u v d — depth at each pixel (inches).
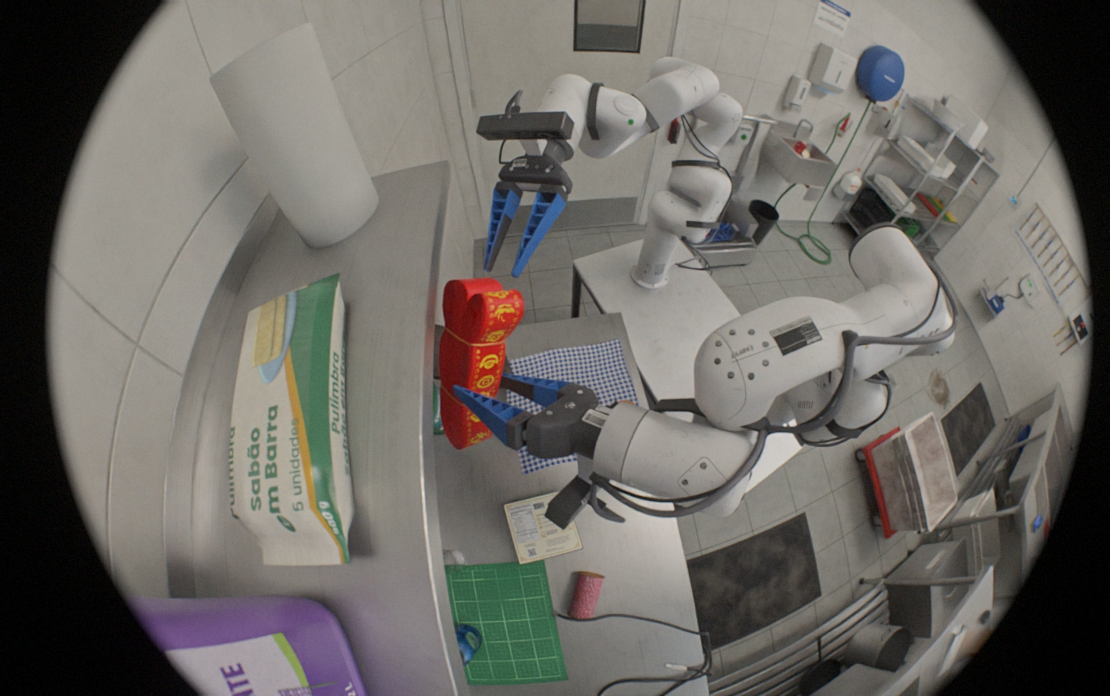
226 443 7.15
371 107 25.08
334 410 7.39
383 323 9.85
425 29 39.56
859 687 13.22
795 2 35.90
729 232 84.55
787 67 51.00
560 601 20.50
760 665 30.50
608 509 12.01
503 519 24.07
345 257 11.46
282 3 8.35
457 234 67.28
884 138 65.05
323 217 10.69
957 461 50.48
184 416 6.54
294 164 8.34
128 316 4.29
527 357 31.86
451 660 5.04
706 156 25.91
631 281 40.32
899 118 57.30
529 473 26.21
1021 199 38.10
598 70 53.29
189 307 7.51
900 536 44.10
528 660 17.39
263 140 6.95
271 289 10.67
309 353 7.14
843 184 81.15
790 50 46.91
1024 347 47.24
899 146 62.42
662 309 38.21
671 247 34.33
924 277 8.39
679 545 22.85
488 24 41.70
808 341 8.04
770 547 48.75
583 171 75.44
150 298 5.38
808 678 26.20
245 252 11.06
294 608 4.05
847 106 57.91
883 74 41.51
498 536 23.29
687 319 37.54
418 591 5.88
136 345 4.64
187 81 4.69
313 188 9.53
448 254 57.66
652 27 45.34
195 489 5.96
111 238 3.20
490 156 67.43
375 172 27.42
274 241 12.32
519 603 20.22
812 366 7.81
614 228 92.65
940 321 8.04
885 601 31.53
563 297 79.43
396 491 7.21
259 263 11.55
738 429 10.16
